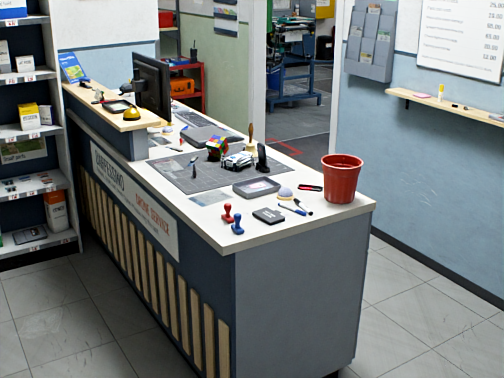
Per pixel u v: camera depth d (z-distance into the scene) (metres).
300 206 2.064
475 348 2.662
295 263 2.009
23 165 3.459
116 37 3.499
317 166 5.045
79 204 3.786
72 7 3.284
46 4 2.969
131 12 3.489
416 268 3.383
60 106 3.160
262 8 4.522
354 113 3.703
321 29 10.384
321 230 2.018
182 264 2.259
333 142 3.953
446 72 2.954
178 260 2.275
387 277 3.293
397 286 3.200
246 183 2.263
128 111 2.509
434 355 2.624
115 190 2.905
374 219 3.756
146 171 2.428
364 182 3.767
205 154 2.619
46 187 3.287
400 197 3.488
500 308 2.955
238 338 1.996
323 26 10.382
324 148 5.517
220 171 2.412
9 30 3.122
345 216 2.058
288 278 2.018
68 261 3.480
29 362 2.585
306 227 1.970
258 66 4.710
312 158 5.245
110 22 3.442
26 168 3.476
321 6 9.844
